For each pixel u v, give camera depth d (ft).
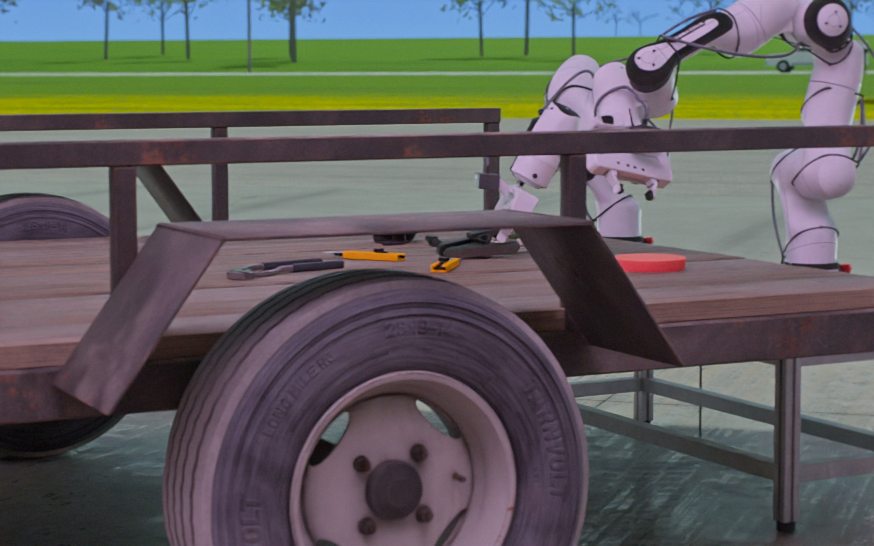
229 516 9.138
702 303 11.325
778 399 13.304
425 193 49.511
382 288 9.446
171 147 9.777
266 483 9.200
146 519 13.796
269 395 9.169
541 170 13.720
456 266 13.159
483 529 9.907
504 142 10.605
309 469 9.552
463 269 13.033
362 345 9.351
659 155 13.559
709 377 19.999
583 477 10.037
